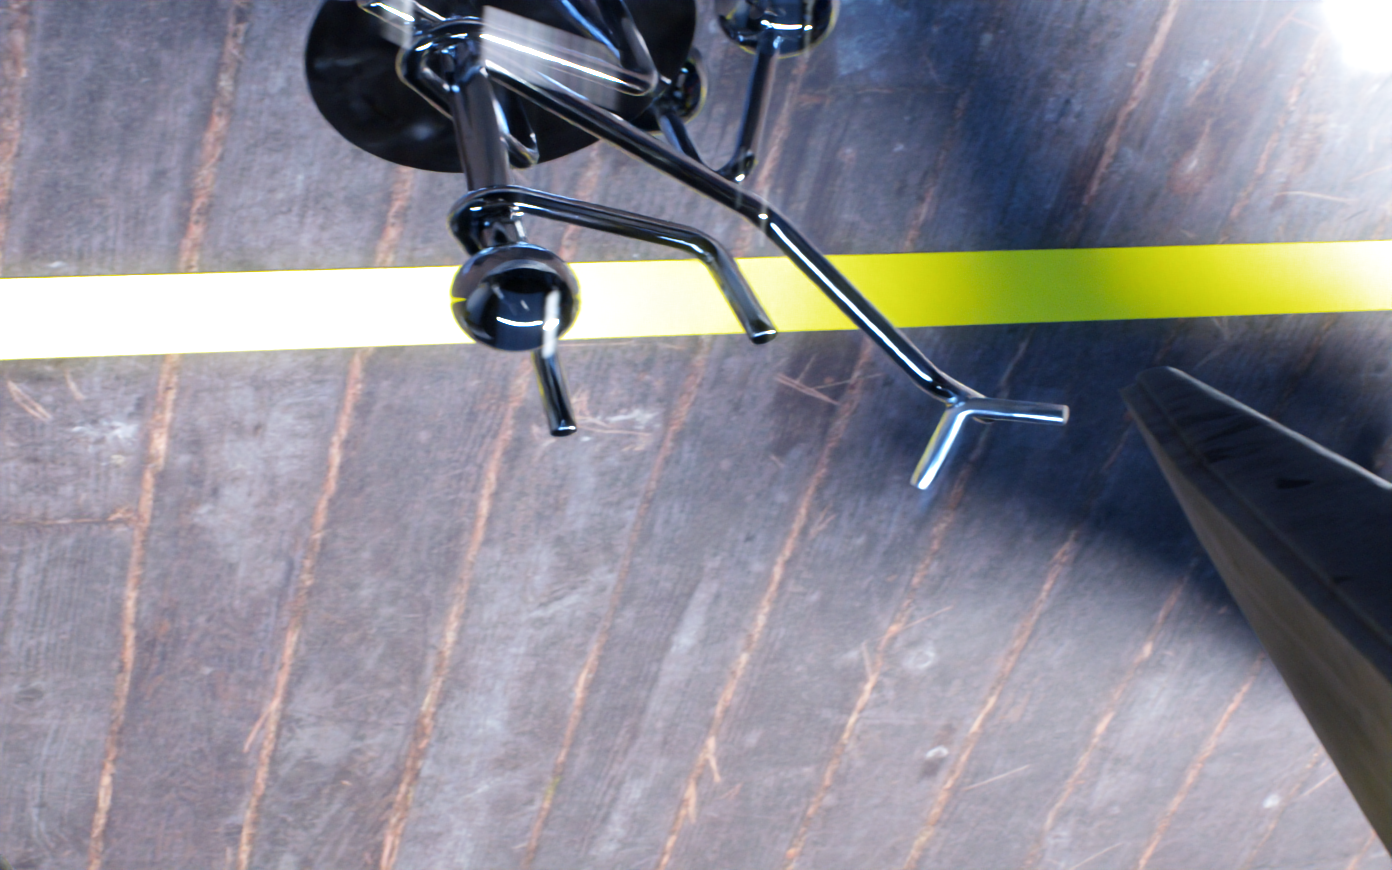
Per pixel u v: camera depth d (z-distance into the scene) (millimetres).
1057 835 661
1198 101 495
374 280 478
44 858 574
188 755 561
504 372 502
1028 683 613
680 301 500
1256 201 517
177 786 567
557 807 604
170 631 532
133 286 466
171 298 470
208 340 479
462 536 532
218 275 469
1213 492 140
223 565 522
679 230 325
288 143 452
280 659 546
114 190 450
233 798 574
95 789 561
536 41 334
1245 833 681
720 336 509
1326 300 542
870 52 468
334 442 505
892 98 476
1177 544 589
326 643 546
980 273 513
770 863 640
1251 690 636
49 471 493
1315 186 518
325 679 554
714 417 525
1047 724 626
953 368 531
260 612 534
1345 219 527
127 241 459
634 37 352
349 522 522
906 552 569
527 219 477
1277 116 502
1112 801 656
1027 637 600
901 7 462
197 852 585
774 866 642
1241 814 674
